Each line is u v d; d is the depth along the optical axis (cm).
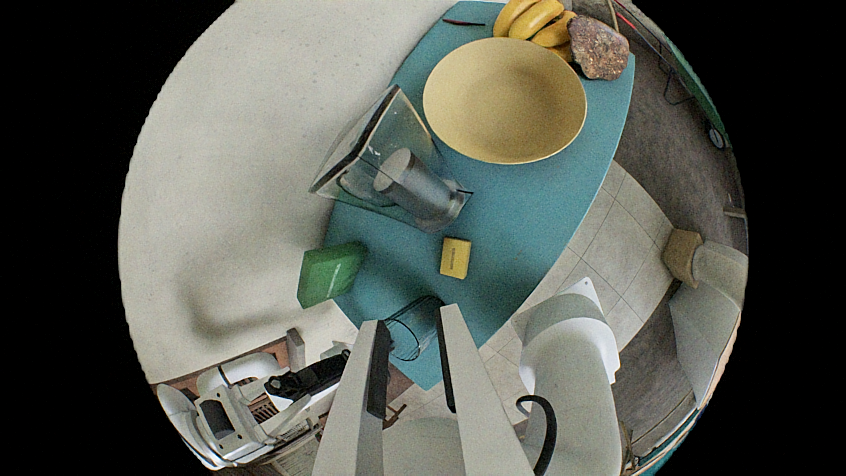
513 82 19.8
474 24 18.9
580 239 86.6
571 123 15.0
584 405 7.2
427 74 25.9
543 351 17.1
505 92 20.9
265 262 33.8
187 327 13.8
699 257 22.4
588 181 18.8
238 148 16.6
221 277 23.3
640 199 62.8
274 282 38.8
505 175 24.0
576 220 20.5
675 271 44.9
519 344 110.1
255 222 27.2
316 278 29.1
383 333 5.8
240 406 7.8
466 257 26.8
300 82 18.2
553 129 18.9
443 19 20.3
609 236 77.4
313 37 12.6
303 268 28.1
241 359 22.9
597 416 5.7
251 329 36.1
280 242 35.4
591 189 18.8
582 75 14.4
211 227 18.0
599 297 83.3
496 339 117.2
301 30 9.9
